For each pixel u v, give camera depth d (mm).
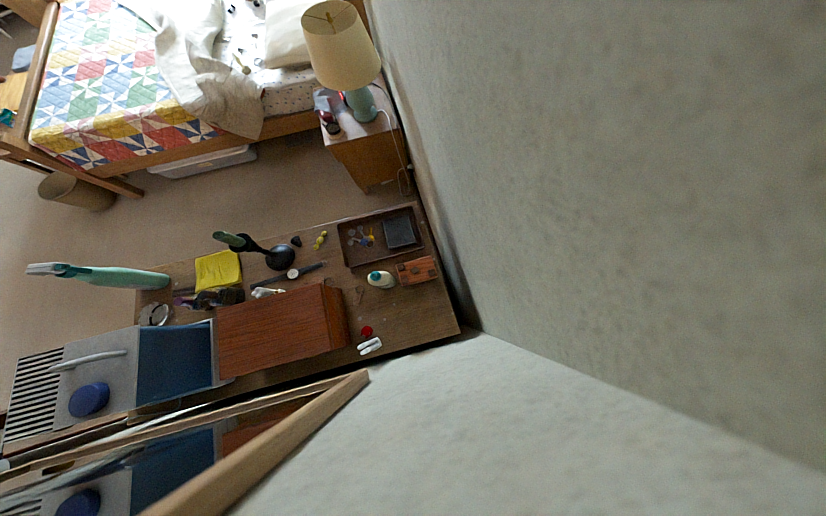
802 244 77
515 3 171
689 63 90
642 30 101
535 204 228
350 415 306
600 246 163
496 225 354
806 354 83
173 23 1665
